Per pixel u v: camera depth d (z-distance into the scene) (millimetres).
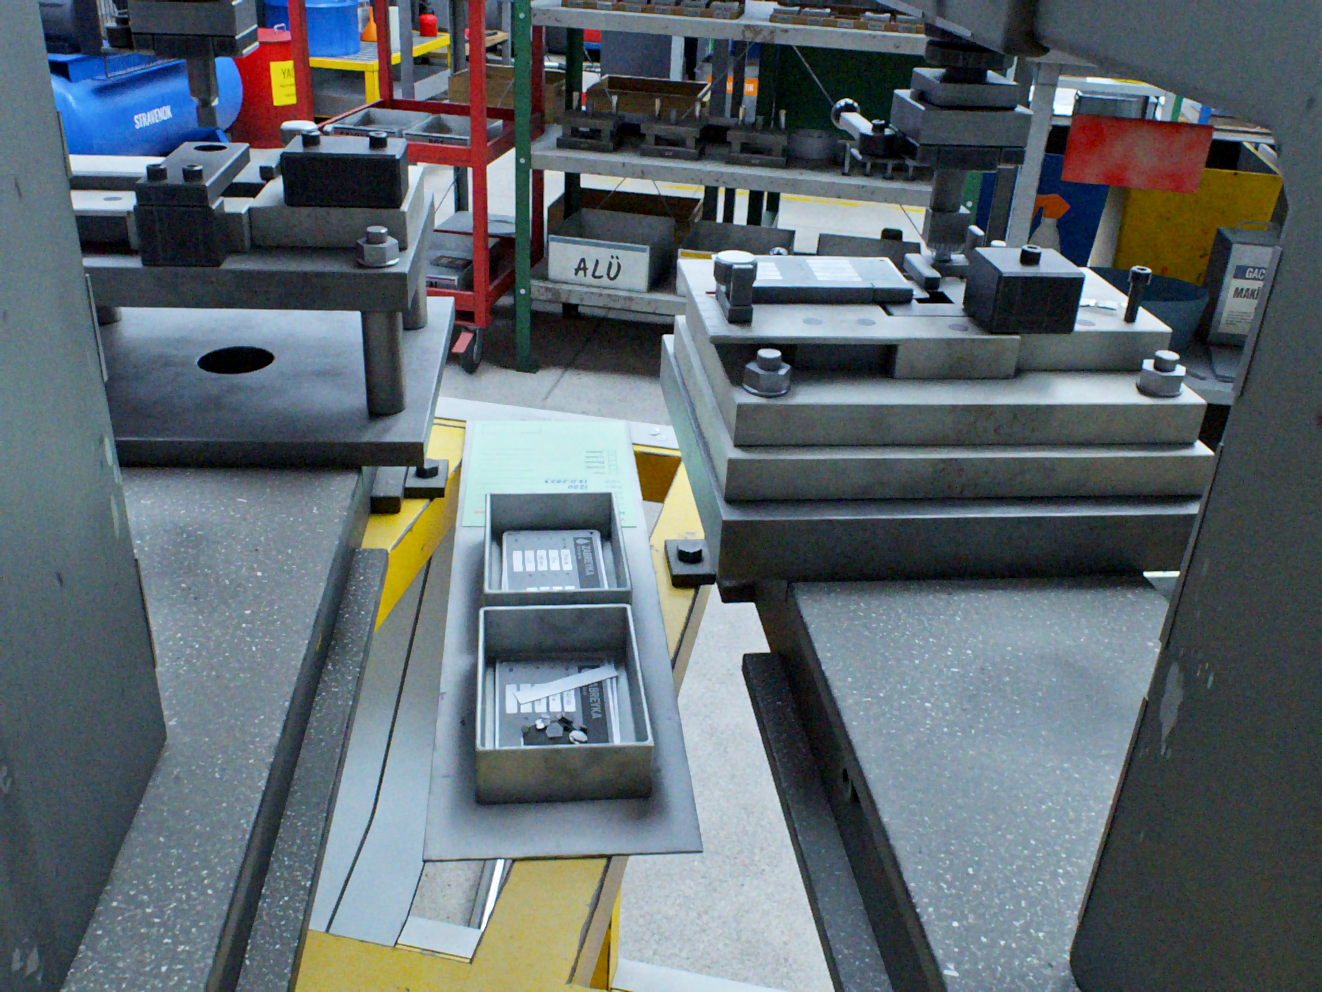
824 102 3039
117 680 348
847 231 4126
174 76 3913
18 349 281
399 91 5234
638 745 511
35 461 291
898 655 463
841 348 526
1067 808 392
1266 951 243
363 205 581
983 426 512
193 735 403
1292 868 234
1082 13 317
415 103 3072
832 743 507
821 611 488
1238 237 2633
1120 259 3087
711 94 2994
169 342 672
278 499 548
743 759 1689
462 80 3229
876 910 448
